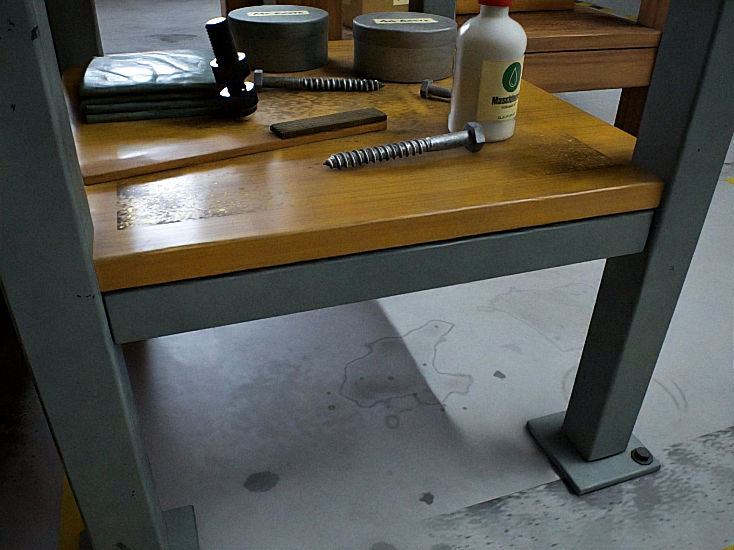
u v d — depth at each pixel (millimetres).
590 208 365
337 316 676
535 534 454
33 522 451
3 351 613
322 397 571
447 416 554
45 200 258
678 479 498
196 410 553
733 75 343
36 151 247
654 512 471
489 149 410
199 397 567
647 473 500
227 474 494
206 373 594
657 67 365
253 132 427
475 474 500
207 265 304
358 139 420
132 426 336
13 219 257
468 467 506
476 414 556
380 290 346
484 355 626
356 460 510
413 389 582
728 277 760
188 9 2217
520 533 454
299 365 607
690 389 588
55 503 466
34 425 532
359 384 586
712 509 473
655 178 377
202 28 1937
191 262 300
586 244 379
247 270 316
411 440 529
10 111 236
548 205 354
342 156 371
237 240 303
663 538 451
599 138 433
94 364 305
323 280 330
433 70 539
